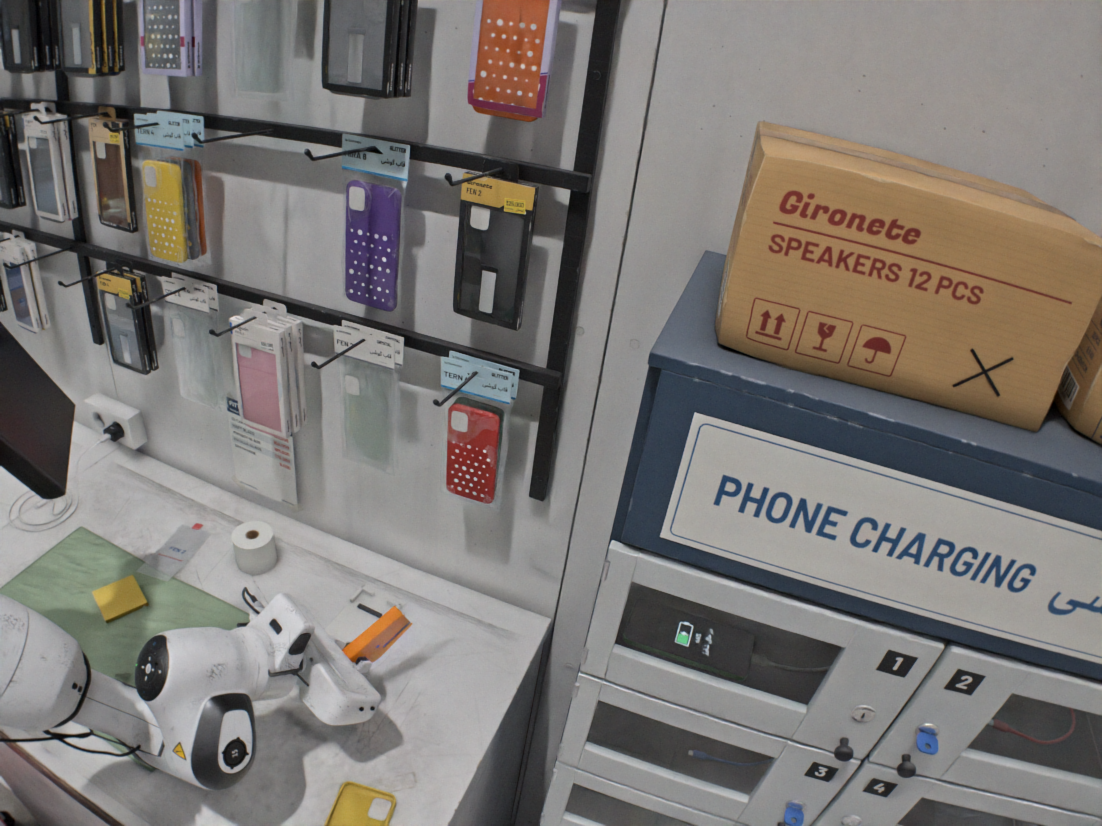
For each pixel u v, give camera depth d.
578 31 0.718
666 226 0.789
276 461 1.203
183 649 0.645
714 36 0.674
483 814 1.095
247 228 1.000
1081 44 0.545
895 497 0.504
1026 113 0.596
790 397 0.500
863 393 0.509
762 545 0.566
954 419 0.493
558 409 0.938
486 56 0.712
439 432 1.049
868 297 0.484
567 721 0.766
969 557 0.504
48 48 0.896
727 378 0.511
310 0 0.799
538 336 0.914
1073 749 0.644
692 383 0.523
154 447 1.349
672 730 0.862
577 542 1.055
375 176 0.887
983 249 0.443
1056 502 0.458
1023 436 0.484
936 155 0.650
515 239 0.804
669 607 0.791
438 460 1.076
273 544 1.137
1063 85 0.569
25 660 0.483
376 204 0.845
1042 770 0.578
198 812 0.758
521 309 0.848
